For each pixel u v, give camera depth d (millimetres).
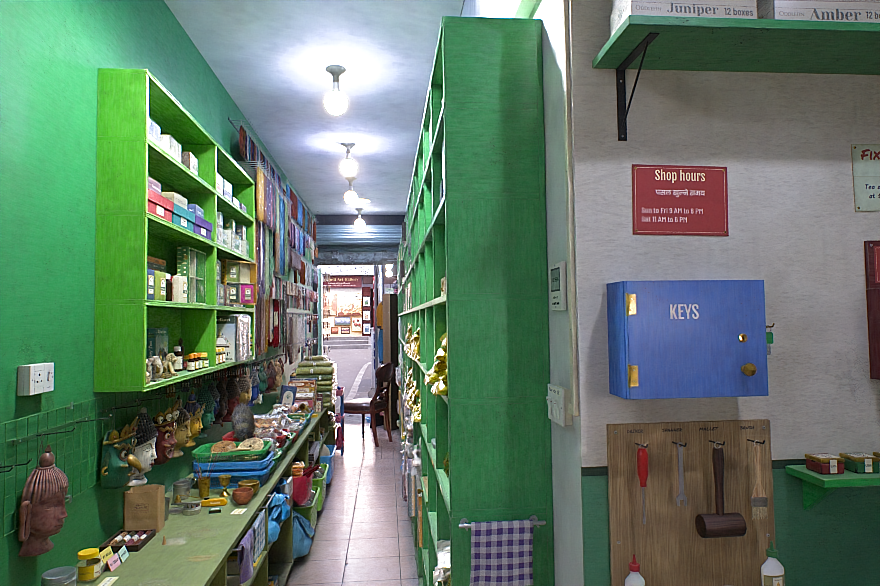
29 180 1801
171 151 2584
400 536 4187
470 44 1674
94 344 2186
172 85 3030
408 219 4322
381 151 5599
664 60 1399
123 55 2462
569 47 1453
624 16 1309
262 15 3079
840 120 1491
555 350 1599
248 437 3439
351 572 3601
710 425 1410
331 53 3529
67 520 1995
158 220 2344
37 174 1843
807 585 1425
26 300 1780
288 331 6200
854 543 1441
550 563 1624
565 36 1451
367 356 16941
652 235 1433
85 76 2146
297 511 3887
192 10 3020
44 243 1877
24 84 1781
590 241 1419
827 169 1481
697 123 1457
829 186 1480
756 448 1376
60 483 1770
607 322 1413
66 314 2002
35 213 1830
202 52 3491
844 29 1263
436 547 2094
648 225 1431
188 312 3111
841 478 1314
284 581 3352
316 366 5776
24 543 1733
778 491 1430
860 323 1469
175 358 2606
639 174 1435
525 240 1661
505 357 1640
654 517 1387
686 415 1419
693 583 1388
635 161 1439
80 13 2115
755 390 1315
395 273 15782
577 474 1425
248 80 3906
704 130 1458
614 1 1381
